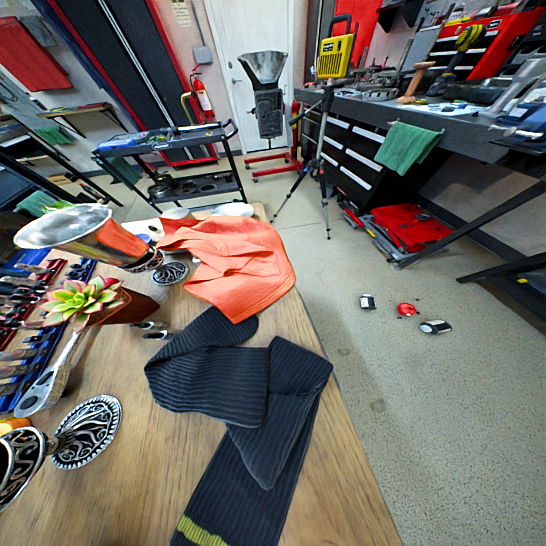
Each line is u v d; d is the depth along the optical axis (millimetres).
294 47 1905
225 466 127
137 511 120
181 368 162
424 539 521
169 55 1603
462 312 945
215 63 1909
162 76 1717
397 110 807
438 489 577
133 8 1357
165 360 178
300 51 1941
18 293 238
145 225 353
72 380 177
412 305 937
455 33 872
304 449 130
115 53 1539
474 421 673
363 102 978
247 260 255
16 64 1642
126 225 358
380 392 752
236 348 177
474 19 836
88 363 187
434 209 1478
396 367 806
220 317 199
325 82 1378
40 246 129
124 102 1839
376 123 939
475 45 827
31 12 1456
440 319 875
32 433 113
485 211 1162
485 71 852
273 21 1721
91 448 139
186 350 164
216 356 170
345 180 1449
